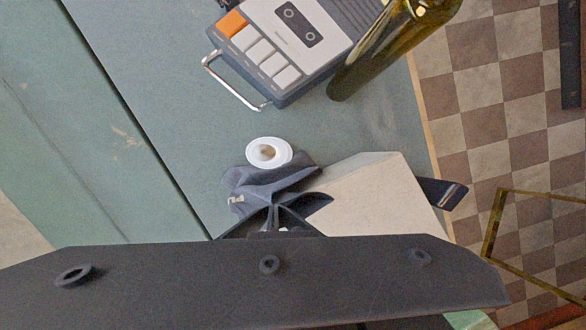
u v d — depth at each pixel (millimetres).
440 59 840
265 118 271
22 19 211
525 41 879
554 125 1005
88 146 247
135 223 276
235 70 245
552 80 944
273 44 201
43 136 238
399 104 295
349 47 213
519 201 1082
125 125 248
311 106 276
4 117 228
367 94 284
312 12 198
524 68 908
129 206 270
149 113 249
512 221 1107
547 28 881
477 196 1031
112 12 221
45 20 214
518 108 950
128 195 267
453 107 899
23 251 765
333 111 282
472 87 890
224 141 269
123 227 275
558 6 863
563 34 883
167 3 227
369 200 211
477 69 875
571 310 1305
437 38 818
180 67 243
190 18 233
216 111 260
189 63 243
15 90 224
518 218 1109
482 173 1004
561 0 849
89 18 219
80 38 224
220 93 256
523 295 1264
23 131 233
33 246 766
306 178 274
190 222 288
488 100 917
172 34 234
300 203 157
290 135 281
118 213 270
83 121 240
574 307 1318
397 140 307
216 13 236
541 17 865
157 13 227
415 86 295
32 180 246
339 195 205
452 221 1046
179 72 244
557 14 873
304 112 277
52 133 238
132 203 270
